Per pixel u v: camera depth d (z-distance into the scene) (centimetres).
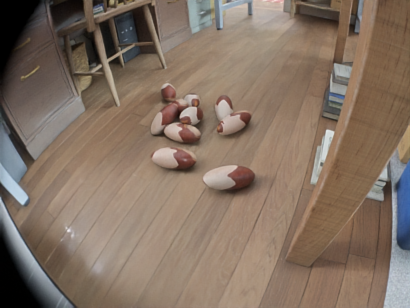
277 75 108.7
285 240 51.0
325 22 212.3
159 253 48.6
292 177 64.2
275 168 66.7
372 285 40.2
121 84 110.6
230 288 43.1
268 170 66.2
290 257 44.5
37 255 42.2
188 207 57.9
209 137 76.7
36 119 67.7
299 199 59.0
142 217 55.4
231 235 52.4
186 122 72.7
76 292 37.7
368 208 55.4
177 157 62.7
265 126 80.2
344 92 80.3
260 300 40.9
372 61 13.5
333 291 40.8
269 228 53.4
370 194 57.5
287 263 46.8
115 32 107.9
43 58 61.2
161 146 74.3
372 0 10.6
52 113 75.9
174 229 53.3
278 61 121.3
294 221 54.5
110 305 37.4
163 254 48.4
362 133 18.2
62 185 62.0
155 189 62.0
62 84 76.7
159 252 48.7
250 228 53.6
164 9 122.1
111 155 71.9
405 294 35.8
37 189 59.9
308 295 40.9
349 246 48.6
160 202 58.9
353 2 178.5
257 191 61.2
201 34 167.2
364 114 16.9
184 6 138.9
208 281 44.2
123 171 66.7
